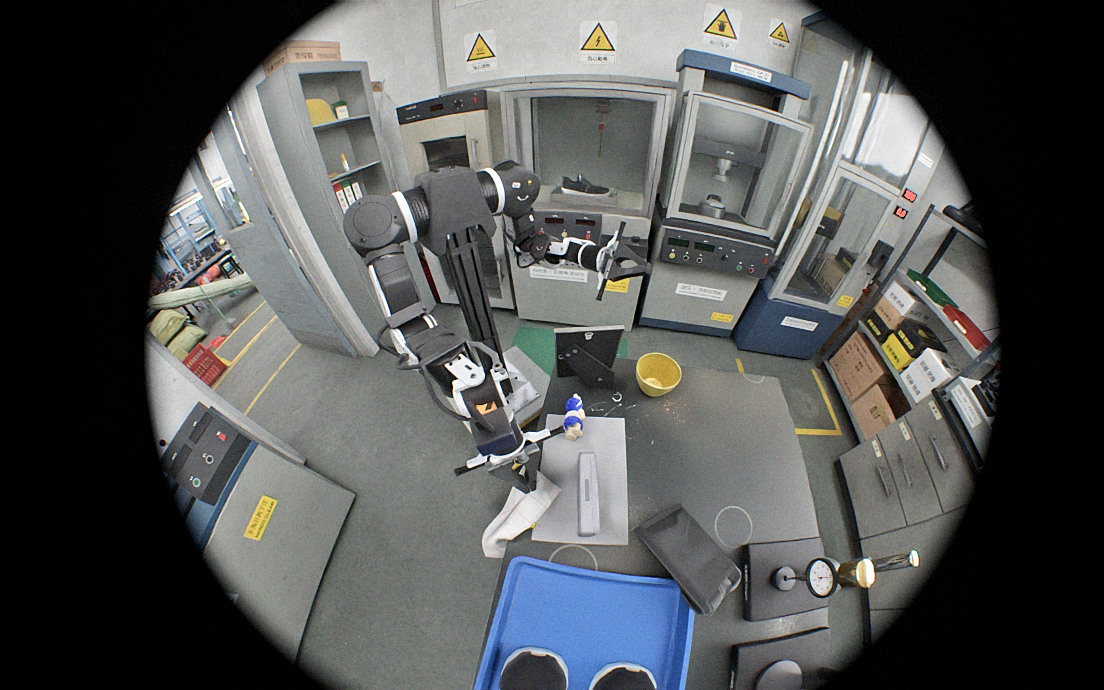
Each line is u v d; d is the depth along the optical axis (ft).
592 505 1.134
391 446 4.107
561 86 2.943
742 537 1.237
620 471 1.559
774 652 0.686
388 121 3.854
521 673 0.680
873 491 2.604
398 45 3.279
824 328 4.799
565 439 1.708
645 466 1.595
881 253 3.089
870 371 3.829
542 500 1.417
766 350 5.654
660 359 1.981
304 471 2.412
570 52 3.634
